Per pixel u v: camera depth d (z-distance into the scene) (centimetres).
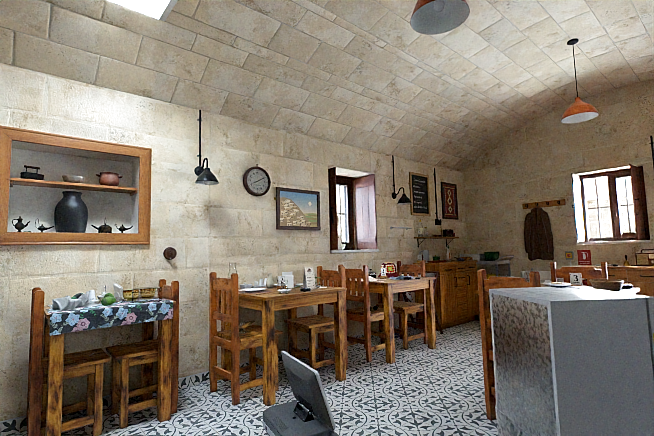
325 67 333.6
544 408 147.8
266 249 356.7
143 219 284.3
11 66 241.3
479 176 598.5
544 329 146.9
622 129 459.0
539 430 151.3
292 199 380.1
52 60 248.3
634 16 314.2
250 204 349.3
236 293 265.9
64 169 273.5
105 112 275.1
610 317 144.2
